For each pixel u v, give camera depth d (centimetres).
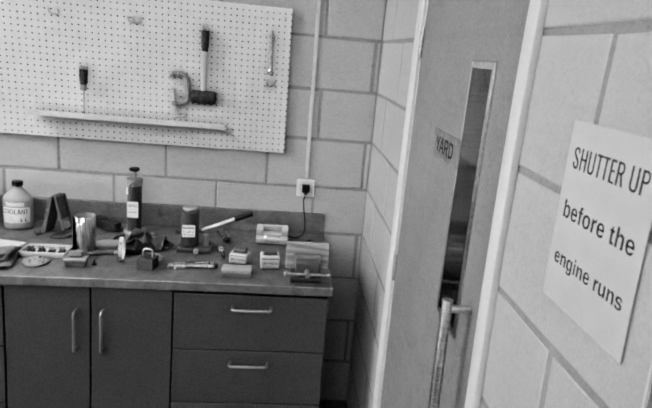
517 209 97.6
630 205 66.7
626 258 66.8
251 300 208.4
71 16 236.3
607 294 70.1
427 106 163.5
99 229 249.7
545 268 86.4
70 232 239.6
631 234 66.2
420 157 167.7
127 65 242.3
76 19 236.7
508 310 98.8
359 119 257.2
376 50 250.3
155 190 258.8
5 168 252.2
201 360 212.9
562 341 80.6
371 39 249.0
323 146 259.2
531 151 93.6
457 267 126.2
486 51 118.3
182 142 251.8
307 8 243.9
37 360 208.2
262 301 208.8
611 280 69.4
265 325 211.3
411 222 173.8
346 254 273.1
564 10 86.3
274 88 248.7
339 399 292.4
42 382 210.5
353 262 274.5
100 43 239.5
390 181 210.7
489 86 114.0
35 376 209.7
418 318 158.8
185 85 243.9
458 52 137.5
